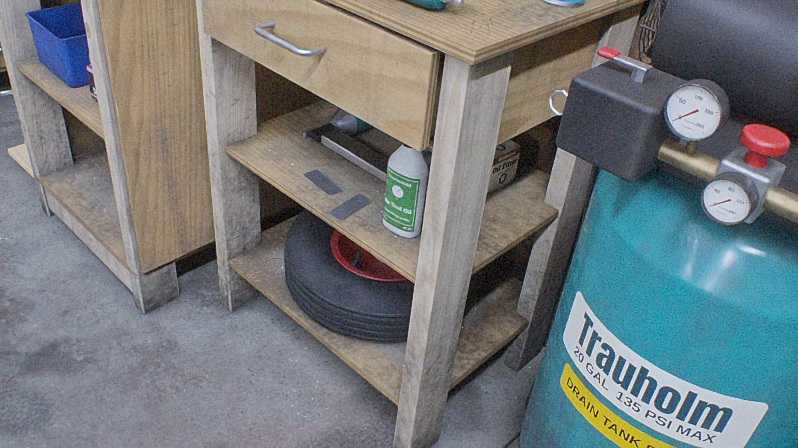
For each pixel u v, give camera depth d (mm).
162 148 1312
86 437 1237
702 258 675
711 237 672
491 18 845
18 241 1652
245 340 1462
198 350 1428
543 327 1440
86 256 1631
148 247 1400
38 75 1450
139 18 1154
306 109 1432
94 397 1309
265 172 1228
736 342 682
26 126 1584
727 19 725
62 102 1382
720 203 600
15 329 1427
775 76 704
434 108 880
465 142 864
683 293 689
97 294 1532
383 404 1358
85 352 1396
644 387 768
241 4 1028
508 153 1215
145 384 1345
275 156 1274
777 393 709
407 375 1126
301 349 1456
